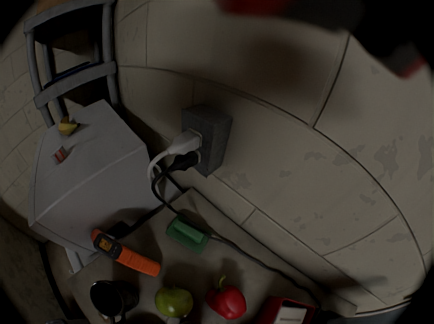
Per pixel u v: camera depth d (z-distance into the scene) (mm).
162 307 162
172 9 144
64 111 555
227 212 386
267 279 268
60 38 220
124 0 171
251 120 194
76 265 237
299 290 235
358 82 68
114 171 231
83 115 337
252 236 361
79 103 626
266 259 308
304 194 187
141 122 505
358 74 63
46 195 140
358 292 124
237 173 275
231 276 275
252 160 232
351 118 94
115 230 312
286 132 165
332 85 93
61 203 152
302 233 223
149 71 297
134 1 162
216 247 326
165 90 295
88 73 338
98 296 139
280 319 148
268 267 287
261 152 211
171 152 198
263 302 224
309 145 150
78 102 616
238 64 156
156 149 524
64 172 183
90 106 385
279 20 85
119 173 243
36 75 143
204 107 225
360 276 123
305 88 118
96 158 220
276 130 174
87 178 188
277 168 204
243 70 157
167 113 340
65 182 170
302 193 189
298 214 212
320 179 157
